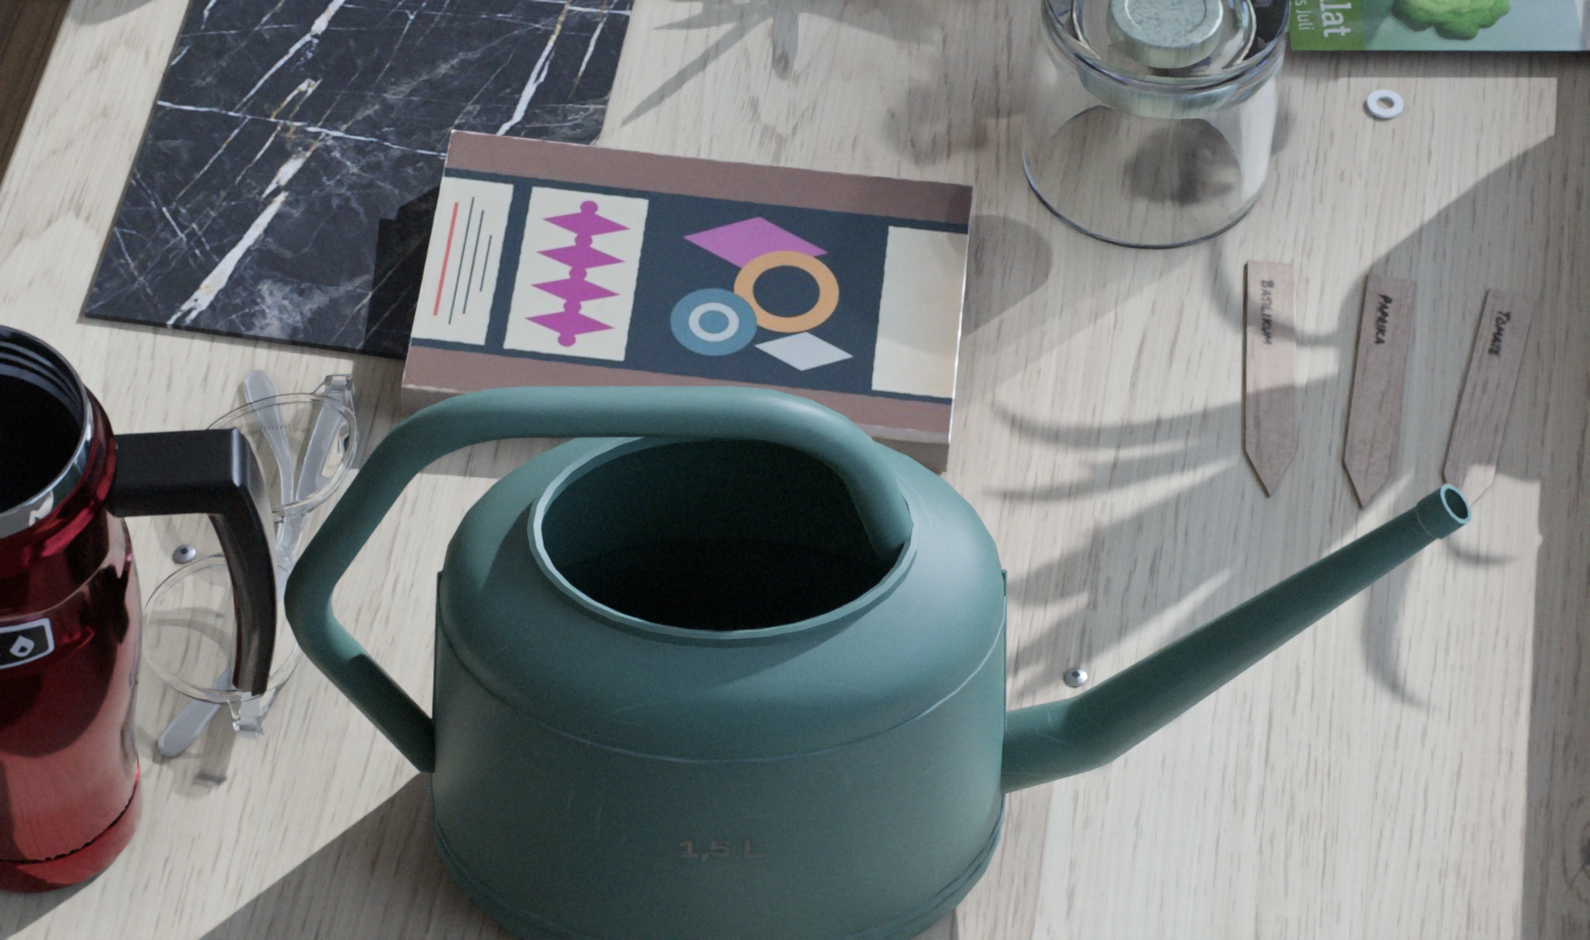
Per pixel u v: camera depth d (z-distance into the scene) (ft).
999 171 4.384
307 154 4.362
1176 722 3.925
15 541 3.319
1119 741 3.688
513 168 4.270
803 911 3.630
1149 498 4.101
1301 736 3.918
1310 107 4.457
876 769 3.499
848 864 3.593
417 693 3.924
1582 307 4.280
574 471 3.507
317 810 3.835
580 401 3.319
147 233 4.283
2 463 3.588
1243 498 4.104
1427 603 4.025
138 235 4.281
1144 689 3.653
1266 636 3.578
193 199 4.316
